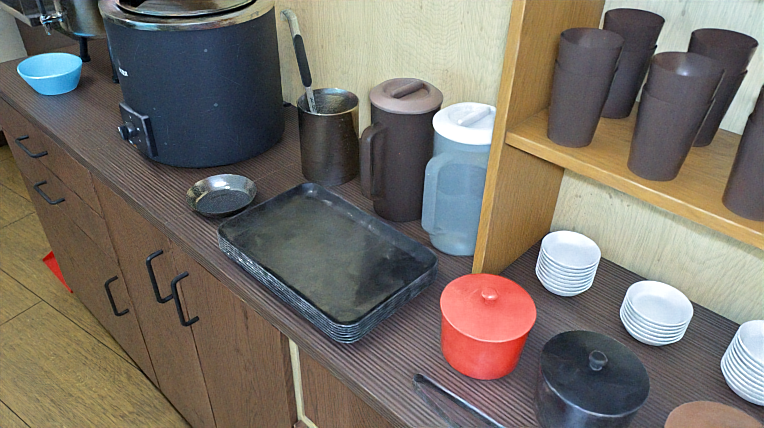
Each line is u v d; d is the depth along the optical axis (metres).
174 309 1.253
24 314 2.083
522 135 0.754
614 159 0.709
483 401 0.763
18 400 1.793
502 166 0.800
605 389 0.668
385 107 0.941
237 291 0.947
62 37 2.479
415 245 0.947
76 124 1.358
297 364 0.956
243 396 1.173
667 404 0.765
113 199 1.221
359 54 1.216
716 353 0.838
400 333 0.856
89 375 1.875
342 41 1.236
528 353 0.830
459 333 0.750
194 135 1.141
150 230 1.136
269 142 1.246
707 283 0.893
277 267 0.915
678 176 0.681
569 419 0.676
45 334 2.010
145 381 1.860
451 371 0.802
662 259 0.929
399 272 0.912
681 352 0.838
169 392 1.642
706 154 0.724
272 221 1.012
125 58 1.078
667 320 0.828
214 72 1.080
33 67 1.513
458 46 1.030
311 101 1.158
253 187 1.116
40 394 1.813
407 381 0.786
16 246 2.387
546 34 0.731
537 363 0.816
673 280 0.931
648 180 0.672
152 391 1.830
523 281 0.953
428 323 0.873
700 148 0.736
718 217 0.617
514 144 0.763
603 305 0.912
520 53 0.703
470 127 0.888
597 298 0.924
